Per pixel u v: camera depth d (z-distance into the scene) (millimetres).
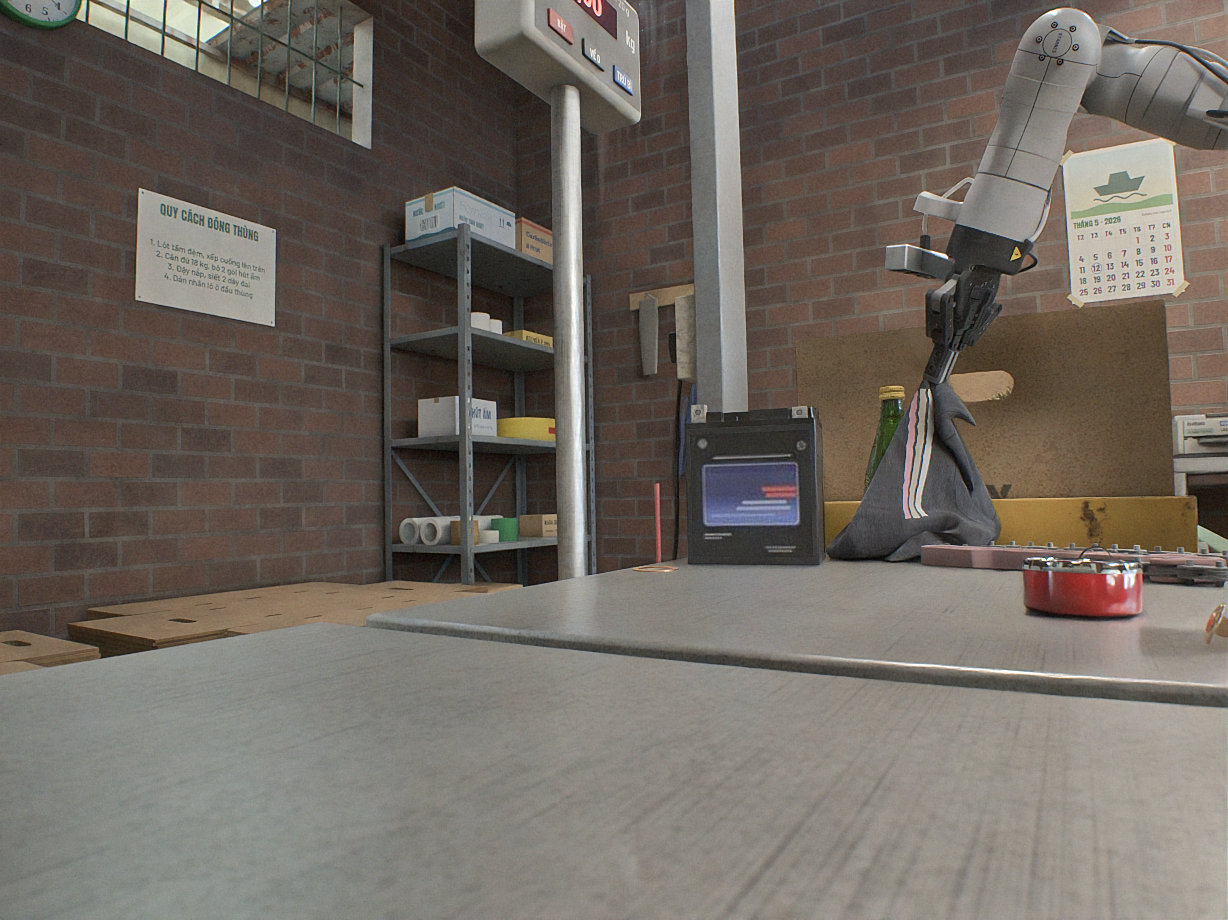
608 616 464
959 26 2893
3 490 2000
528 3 696
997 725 229
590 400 3681
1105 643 342
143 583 2321
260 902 134
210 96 2551
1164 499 801
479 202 3163
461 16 3675
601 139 3744
